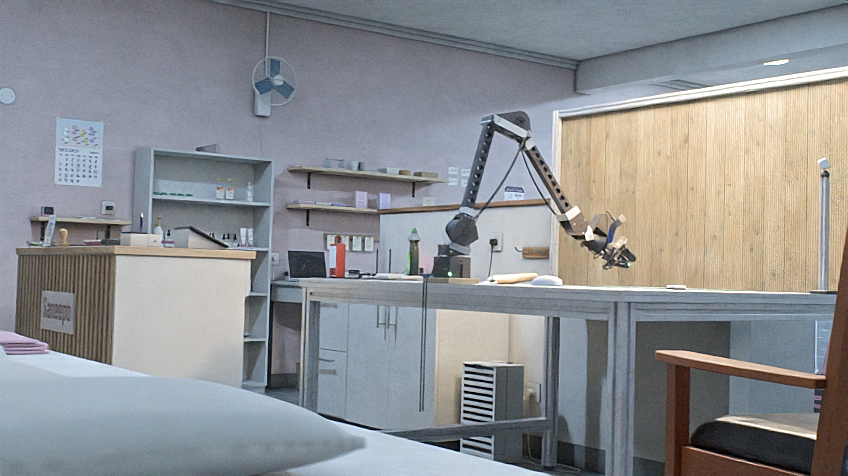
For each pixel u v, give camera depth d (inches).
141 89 275.09
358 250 311.63
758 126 151.59
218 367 155.10
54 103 262.10
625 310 104.02
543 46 342.87
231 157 277.73
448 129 332.90
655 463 168.58
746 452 88.70
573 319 185.32
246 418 30.61
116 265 146.50
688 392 95.47
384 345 203.03
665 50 332.12
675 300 108.04
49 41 261.62
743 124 153.63
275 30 298.02
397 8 299.53
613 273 172.28
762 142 150.94
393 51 321.22
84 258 156.89
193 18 283.77
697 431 95.07
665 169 164.71
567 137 182.09
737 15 296.53
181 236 158.68
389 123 319.97
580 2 287.47
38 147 259.69
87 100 266.87
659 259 164.83
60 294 165.17
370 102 316.12
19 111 257.20
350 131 311.90
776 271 148.15
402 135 322.67
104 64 269.53
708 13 295.25
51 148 261.51
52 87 261.87
